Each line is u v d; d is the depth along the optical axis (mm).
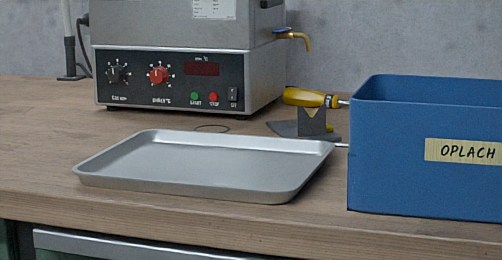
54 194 951
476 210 831
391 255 824
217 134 1140
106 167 1049
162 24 1295
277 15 1374
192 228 895
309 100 1379
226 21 1257
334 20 1515
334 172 1023
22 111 1396
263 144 1119
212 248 915
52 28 1728
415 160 838
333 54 1532
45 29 1735
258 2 1277
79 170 991
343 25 1512
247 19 1245
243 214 877
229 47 1266
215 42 1272
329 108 1384
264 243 870
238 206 902
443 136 823
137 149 1133
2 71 1800
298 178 996
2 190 976
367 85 954
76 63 1692
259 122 1290
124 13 1314
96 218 937
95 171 1025
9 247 1046
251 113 1286
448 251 802
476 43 1436
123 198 933
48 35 1736
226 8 1252
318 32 1532
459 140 819
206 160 1079
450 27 1445
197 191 925
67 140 1196
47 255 1020
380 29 1490
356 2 1493
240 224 874
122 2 1310
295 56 1558
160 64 1313
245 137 1127
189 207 901
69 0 1697
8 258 1046
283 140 1110
